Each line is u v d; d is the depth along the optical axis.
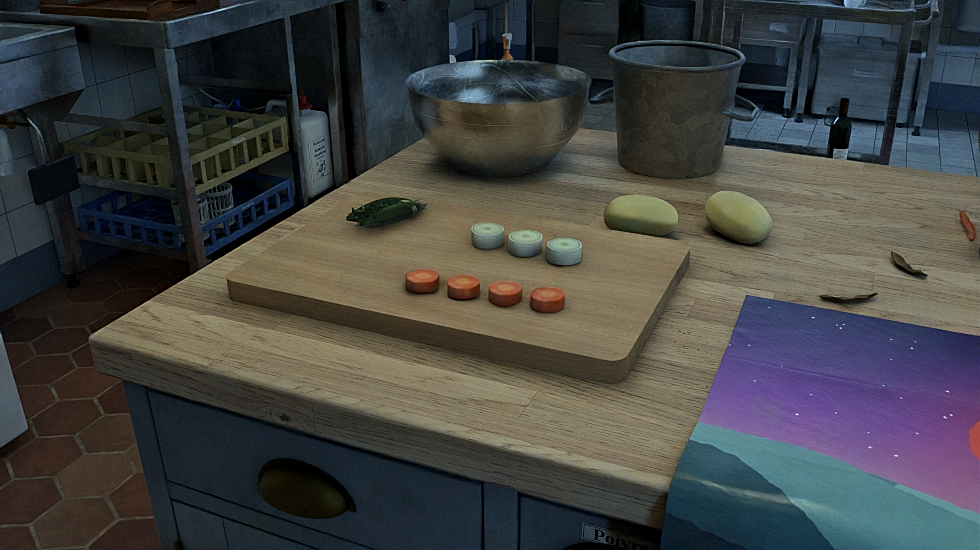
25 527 1.867
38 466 2.057
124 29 2.339
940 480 0.601
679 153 1.140
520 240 0.888
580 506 0.639
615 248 0.908
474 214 0.994
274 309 0.838
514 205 1.079
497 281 0.841
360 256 0.895
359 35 3.071
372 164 3.306
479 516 0.720
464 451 0.663
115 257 3.129
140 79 3.126
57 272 2.933
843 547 0.557
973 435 0.649
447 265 0.874
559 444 0.648
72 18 2.398
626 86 1.134
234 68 3.346
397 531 0.768
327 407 0.703
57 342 2.585
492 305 0.798
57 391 2.348
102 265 3.068
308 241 0.930
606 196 1.105
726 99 1.126
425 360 0.755
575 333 0.751
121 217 2.774
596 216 1.045
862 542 0.554
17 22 2.490
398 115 3.422
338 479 0.771
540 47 5.646
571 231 0.949
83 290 2.894
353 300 0.808
